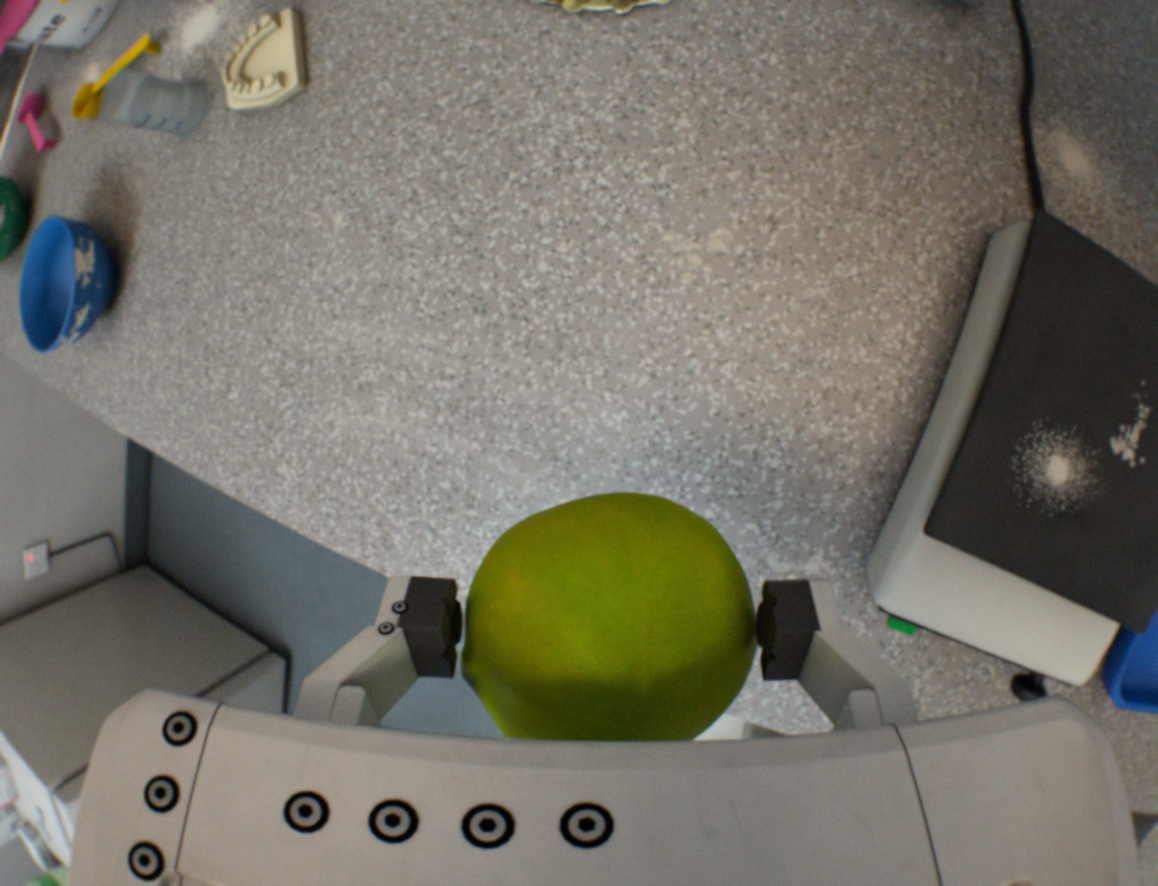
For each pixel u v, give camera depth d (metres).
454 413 0.395
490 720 1.502
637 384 0.363
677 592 0.141
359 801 0.098
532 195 0.360
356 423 0.415
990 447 0.240
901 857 0.085
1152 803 0.299
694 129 0.330
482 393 0.388
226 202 0.419
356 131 0.382
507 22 0.345
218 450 0.454
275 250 0.413
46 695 1.077
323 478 0.429
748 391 0.348
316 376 0.418
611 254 0.355
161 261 0.446
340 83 0.380
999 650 0.273
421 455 0.406
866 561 0.344
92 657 1.273
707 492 0.363
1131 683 0.296
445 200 0.375
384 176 0.382
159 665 1.369
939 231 0.304
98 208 0.463
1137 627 0.226
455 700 1.519
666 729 0.141
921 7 0.278
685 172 0.336
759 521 0.357
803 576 0.355
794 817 0.094
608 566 0.141
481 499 0.400
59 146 0.476
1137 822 0.328
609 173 0.347
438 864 0.090
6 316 0.537
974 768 0.095
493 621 0.146
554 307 0.368
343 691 0.125
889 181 0.307
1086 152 0.265
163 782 0.095
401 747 0.107
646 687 0.135
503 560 0.151
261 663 1.544
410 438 0.406
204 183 0.423
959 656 0.336
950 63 0.282
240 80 0.380
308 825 0.093
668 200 0.341
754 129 0.322
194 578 1.714
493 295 0.376
